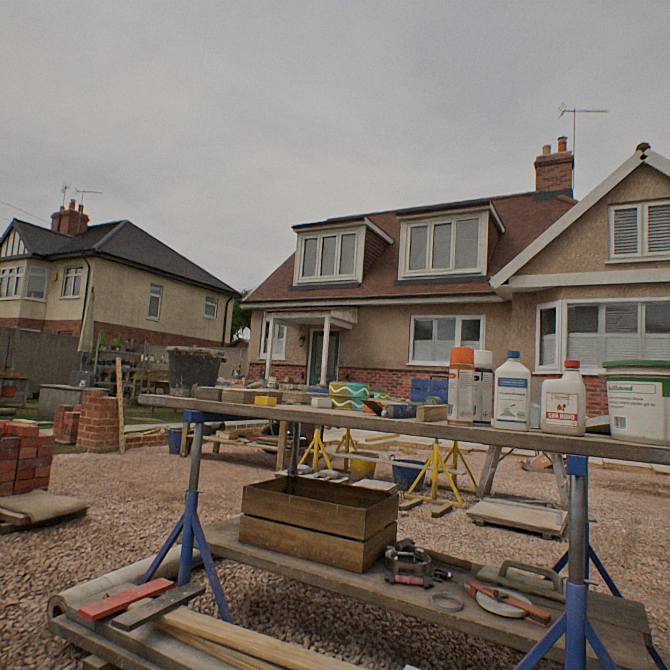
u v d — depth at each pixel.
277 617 1.747
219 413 1.734
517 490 4.477
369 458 4.155
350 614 1.818
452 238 11.322
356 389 1.680
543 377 8.656
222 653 1.246
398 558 1.669
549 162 13.657
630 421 1.084
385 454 6.382
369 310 11.764
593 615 1.325
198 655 1.259
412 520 3.205
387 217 16.172
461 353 1.260
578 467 1.036
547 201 13.453
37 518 2.445
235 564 2.214
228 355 13.870
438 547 2.681
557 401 1.161
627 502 4.279
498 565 2.454
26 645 1.467
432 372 10.798
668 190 7.774
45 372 12.769
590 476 5.681
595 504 4.114
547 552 2.715
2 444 2.777
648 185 7.923
